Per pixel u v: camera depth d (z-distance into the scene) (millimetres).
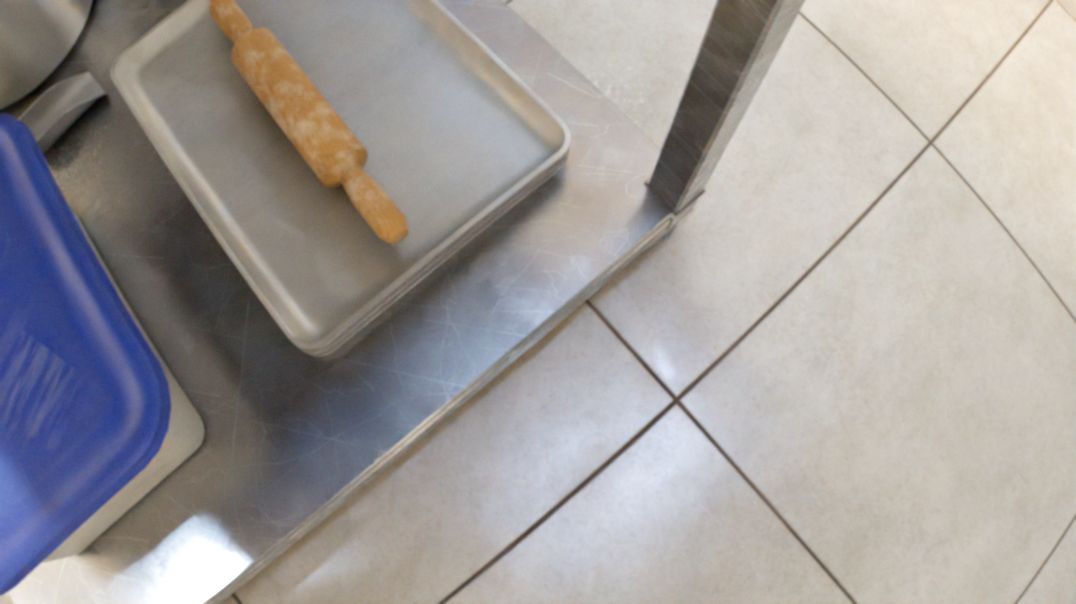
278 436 640
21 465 468
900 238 891
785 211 897
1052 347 854
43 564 598
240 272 626
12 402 480
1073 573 769
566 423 826
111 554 605
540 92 733
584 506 802
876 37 976
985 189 914
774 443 821
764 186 905
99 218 694
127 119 725
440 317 671
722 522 797
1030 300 871
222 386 651
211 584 602
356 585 774
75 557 602
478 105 694
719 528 795
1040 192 916
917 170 918
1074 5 1027
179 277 678
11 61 671
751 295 868
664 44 959
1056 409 830
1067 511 792
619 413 829
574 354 847
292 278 647
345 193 669
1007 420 827
